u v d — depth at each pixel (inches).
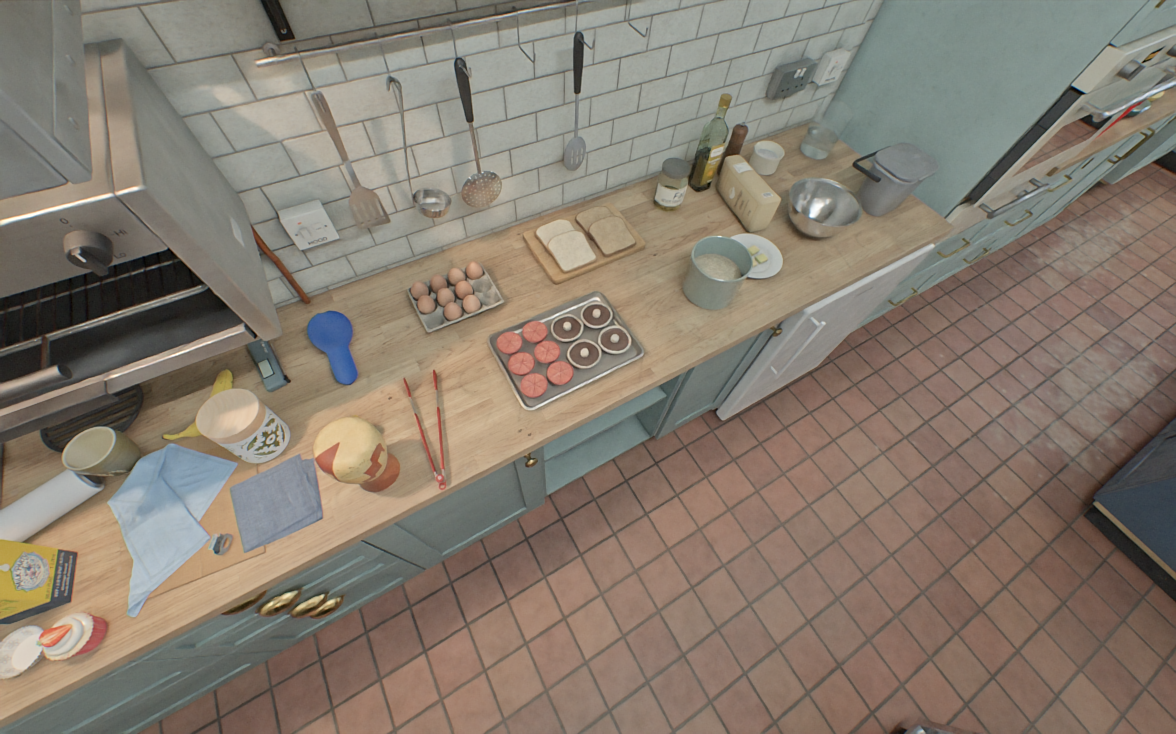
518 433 39.68
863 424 81.96
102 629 30.48
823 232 51.47
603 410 41.88
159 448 37.09
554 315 46.30
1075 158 67.11
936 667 63.22
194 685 48.71
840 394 84.90
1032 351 92.75
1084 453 81.55
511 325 45.49
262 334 28.97
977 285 101.42
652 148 54.56
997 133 51.52
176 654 38.69
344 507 35.70
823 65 57.80
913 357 90.24
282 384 40.26
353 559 43.90
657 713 58.77
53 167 11.01
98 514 34.41
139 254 21.78
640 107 48.83
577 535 69.39
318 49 29.58
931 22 52.61
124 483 35.08
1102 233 113.12
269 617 43.45
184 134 28.79
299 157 35.40
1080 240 111.28
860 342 91.39
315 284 45.05
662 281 49.63
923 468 78.28
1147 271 106.98
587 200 55.64
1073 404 86.76
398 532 43.60
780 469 76.69
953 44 51.69
